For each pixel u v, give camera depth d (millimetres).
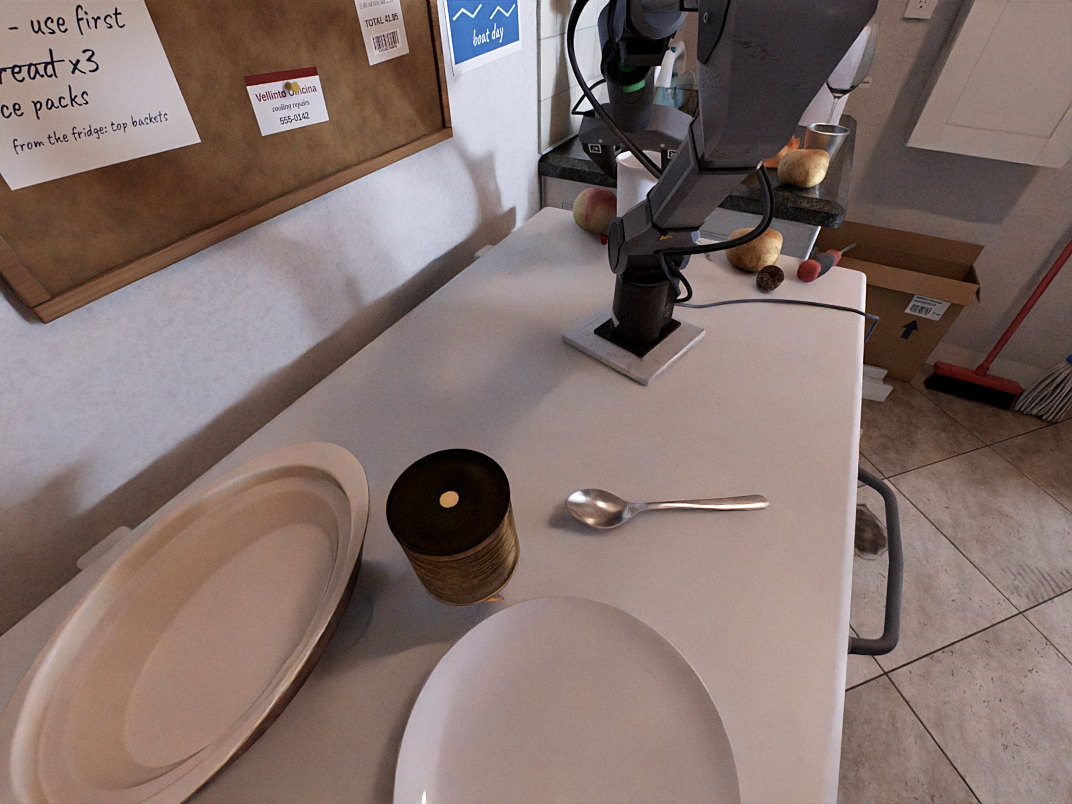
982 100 1261
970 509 1404
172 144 407
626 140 442
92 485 447
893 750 979
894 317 1688
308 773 296
